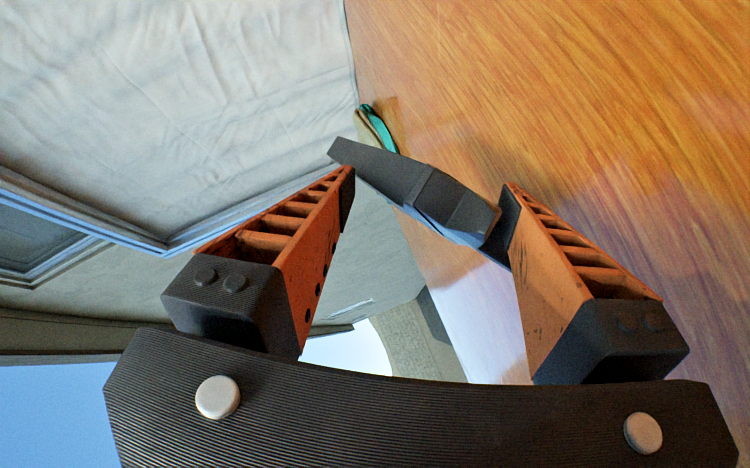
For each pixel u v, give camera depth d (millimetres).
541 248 73
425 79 236
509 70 132
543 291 69
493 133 173
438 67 204
